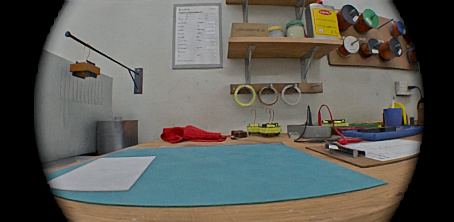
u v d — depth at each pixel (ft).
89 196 0.424
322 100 2.548
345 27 2.427
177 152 1.124
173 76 2.479
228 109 2.481
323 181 0.523
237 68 2.524
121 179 0.574
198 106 2.466
